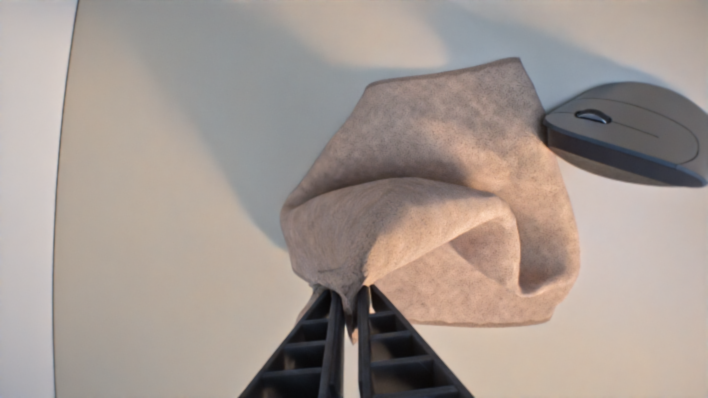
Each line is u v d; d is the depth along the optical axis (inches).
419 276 11.96
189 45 13.27
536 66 10.31
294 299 13.43
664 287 10.05
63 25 14.32
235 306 14.19
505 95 10.17
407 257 6.17
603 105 8.97
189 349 15.16
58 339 17.70
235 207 13.60
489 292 11.42
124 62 14.19
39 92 14.27
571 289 10.82
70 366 17.74
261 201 13.27
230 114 13.16
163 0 13.34
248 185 13.33
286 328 13.69
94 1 14.28
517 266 9.94
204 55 13.15
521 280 10.45
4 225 14.30
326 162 11.57
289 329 13.66
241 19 12.58
